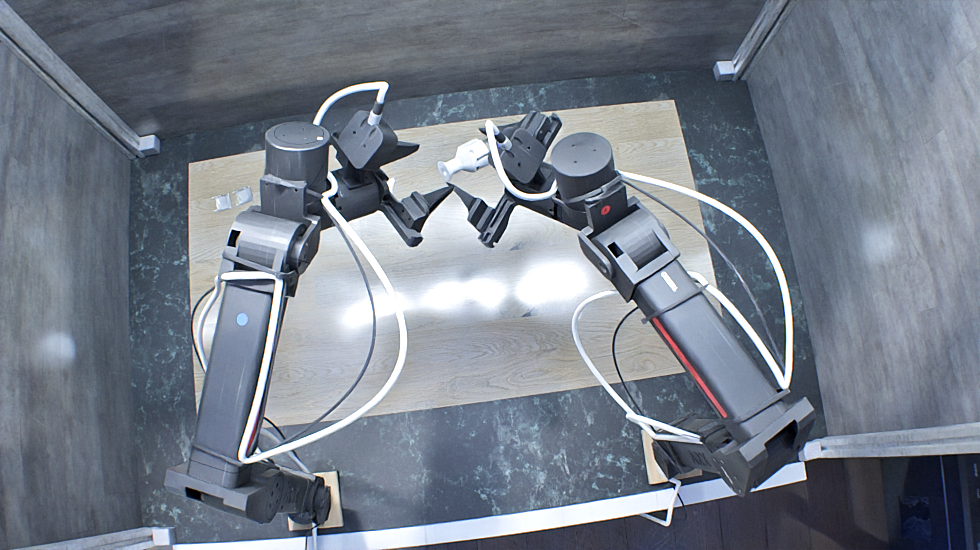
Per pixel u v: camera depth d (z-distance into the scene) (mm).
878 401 904
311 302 1123
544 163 789
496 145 727
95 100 1001
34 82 858
